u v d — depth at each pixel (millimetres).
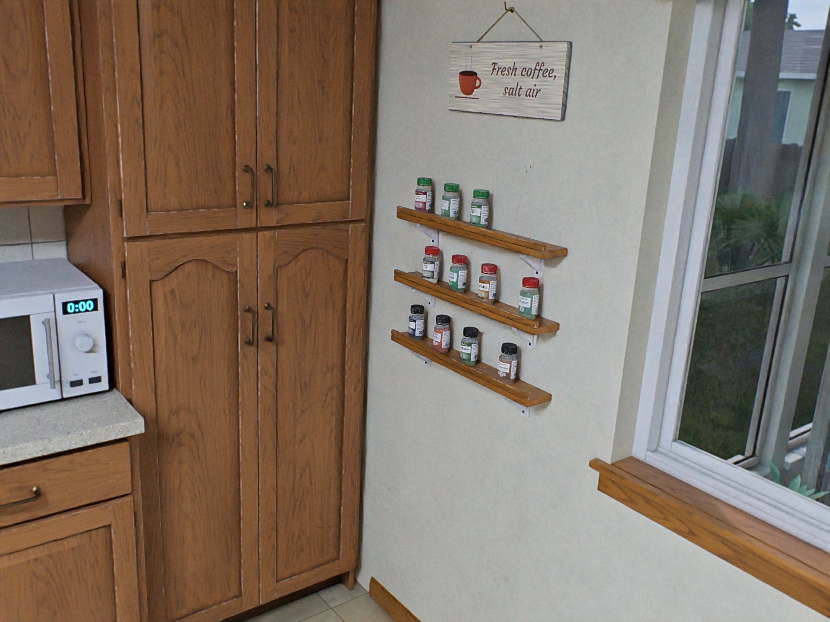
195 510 2220
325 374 2375
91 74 1857
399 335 2218
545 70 1744
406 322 2330
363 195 2289
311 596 2684
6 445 1710
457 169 2053
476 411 2120
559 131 1755
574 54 1692
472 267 2055
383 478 2549
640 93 1571
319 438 2424
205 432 2175
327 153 2183
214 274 2074
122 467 1905
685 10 1517
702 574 1602
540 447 1937
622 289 1671
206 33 1896
